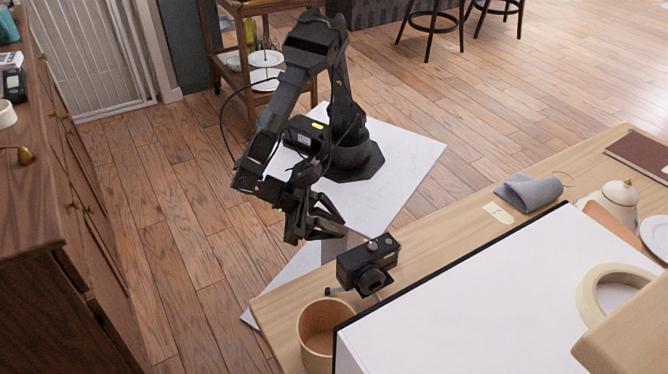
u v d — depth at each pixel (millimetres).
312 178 699
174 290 1664
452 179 2185
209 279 1705
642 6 4153
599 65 3183
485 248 466
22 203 785
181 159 2272
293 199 749
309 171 692
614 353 192
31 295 780
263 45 2242
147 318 1573
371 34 3545
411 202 2054
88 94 2515
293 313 757
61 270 785
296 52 779
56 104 1477
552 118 2629
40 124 975
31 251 711
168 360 1456
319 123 1183
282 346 711
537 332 393
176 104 2681
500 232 909
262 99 2218
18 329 810
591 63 3206
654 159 1082
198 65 2680
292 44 809
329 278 814
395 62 3167
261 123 760
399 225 1940
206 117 2577
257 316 752
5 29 1233
